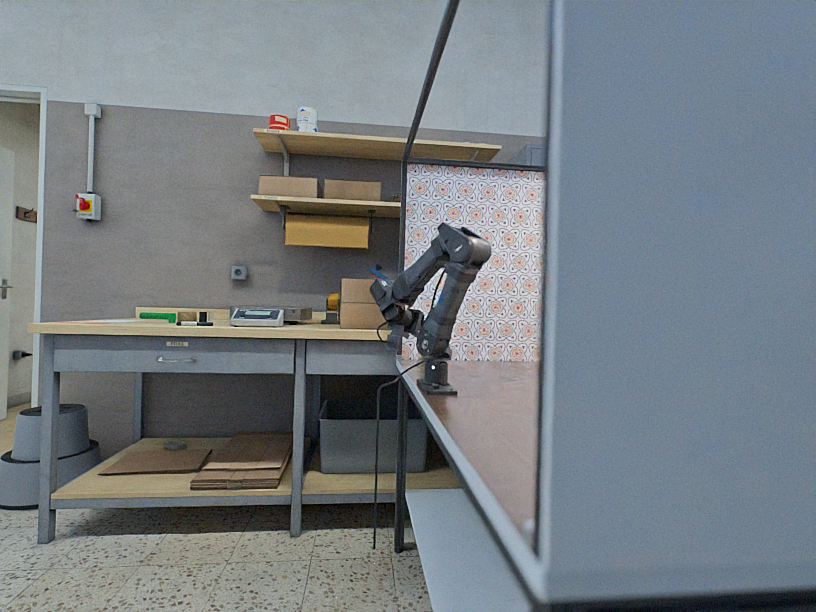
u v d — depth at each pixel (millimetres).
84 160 2379
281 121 2299
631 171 345
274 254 2490
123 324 1729
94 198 2328
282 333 1715
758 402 358
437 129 2593
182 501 1714
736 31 356
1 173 3214
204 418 2448
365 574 1527
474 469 552
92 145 2351
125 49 2402
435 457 2197
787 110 361
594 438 342
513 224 1763
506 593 1095
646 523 347
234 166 2465
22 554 1588
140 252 2411
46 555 1586
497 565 1214
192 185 2441
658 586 355
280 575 1508
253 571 1526
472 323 1744
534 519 359
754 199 357
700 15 352
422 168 1721
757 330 358
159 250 2422
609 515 343
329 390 2524
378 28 2554
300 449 1762
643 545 347
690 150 351
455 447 652
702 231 352
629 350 345
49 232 2360
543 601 361
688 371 351
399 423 1666
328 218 2334
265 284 2484
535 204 1773
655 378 348
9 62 2338
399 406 1666
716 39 354
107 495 1686
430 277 1152
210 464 1874
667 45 349
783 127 360
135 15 2407
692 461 351
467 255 990
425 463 1997
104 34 2390
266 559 1600
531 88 2656
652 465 348
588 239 341
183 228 2435
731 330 355
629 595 352
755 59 357
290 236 2287
